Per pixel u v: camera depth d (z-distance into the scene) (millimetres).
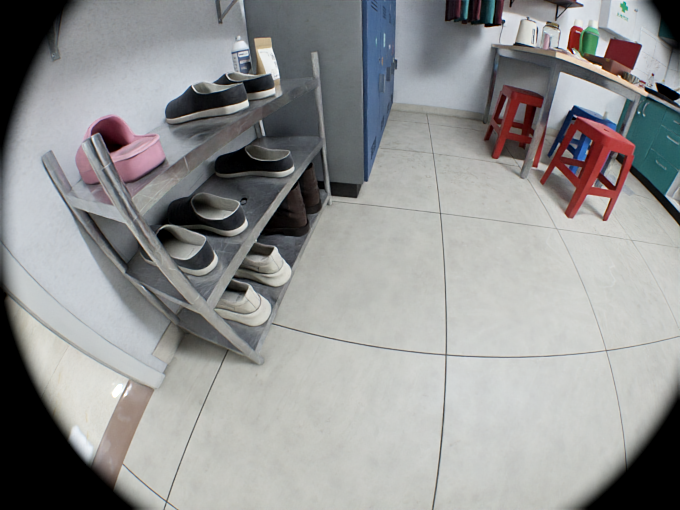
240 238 465
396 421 443
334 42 670
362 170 984
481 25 1473
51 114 183
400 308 679
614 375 400
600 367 436
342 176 1023
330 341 606
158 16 335
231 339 421
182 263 360
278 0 585
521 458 324
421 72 1876
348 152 942
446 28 1569
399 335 615
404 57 1818
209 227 467
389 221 970
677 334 389
